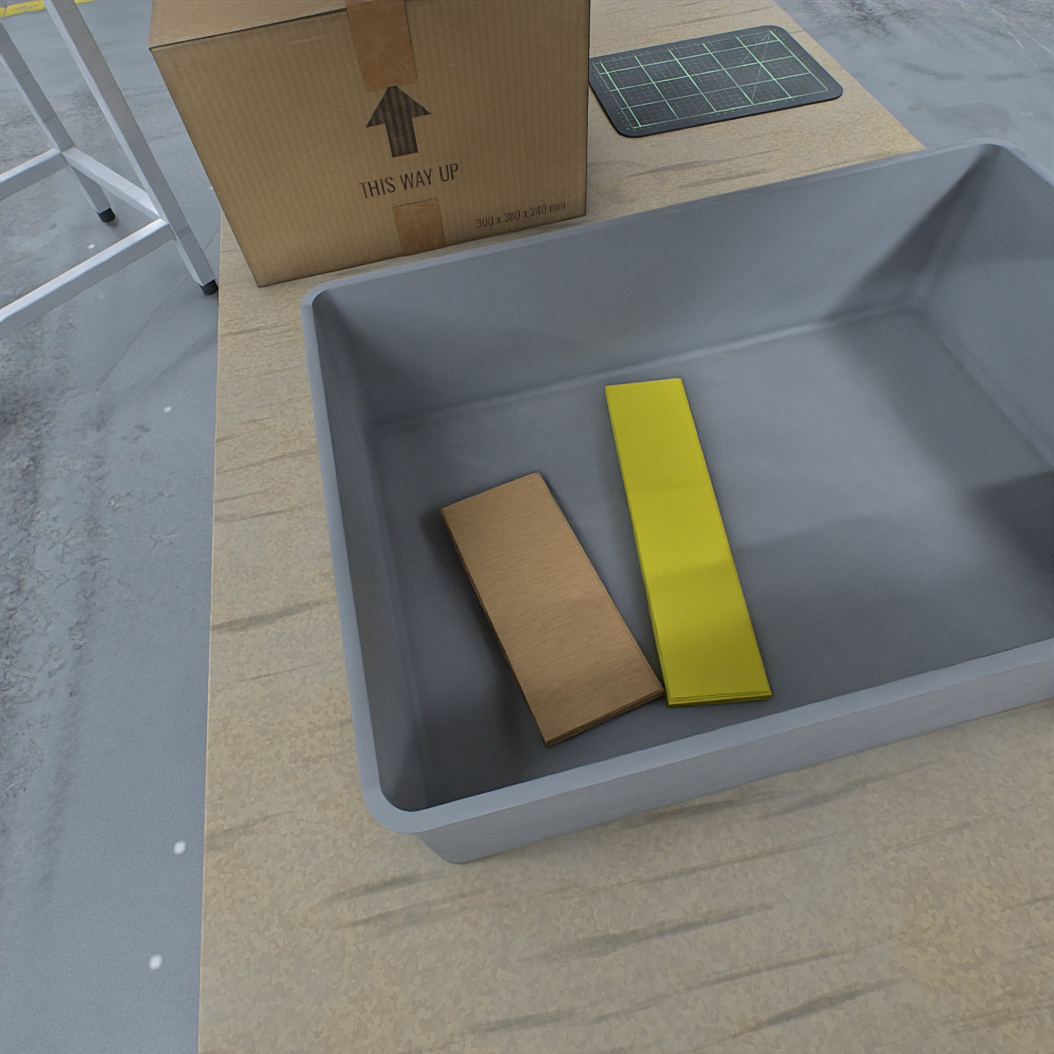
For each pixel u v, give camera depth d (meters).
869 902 0.410
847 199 0.553
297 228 0.725
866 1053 0.373
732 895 0.418
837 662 0.486
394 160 0.690
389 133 0.668
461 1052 0.387
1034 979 0.384
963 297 0.610
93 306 1.131
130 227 1.246
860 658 0.486
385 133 0.667
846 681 0.478
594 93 0.941
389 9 0.586
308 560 0.572
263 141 0.648
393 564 0.558
